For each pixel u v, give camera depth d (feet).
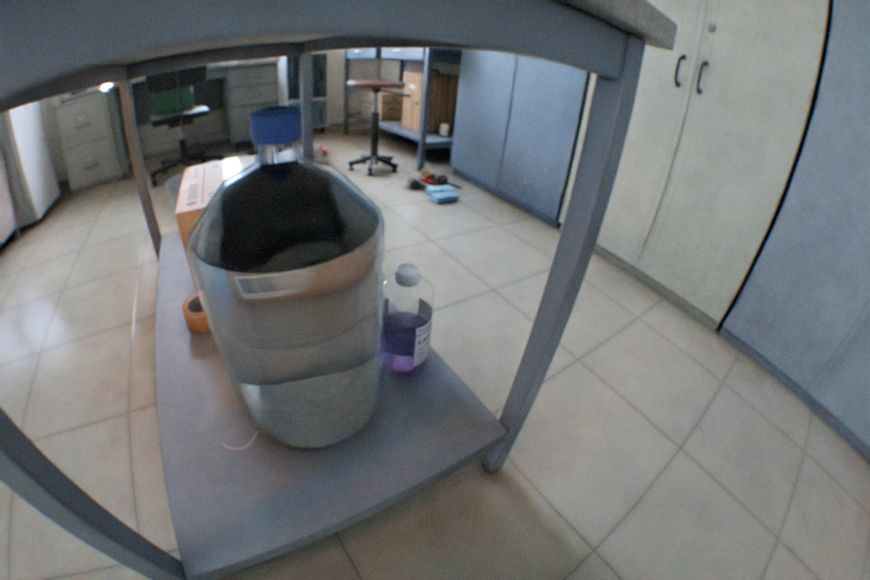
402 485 1.685
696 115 3.228
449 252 4.853
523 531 1.987
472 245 5.066
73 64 0.303
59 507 0.583
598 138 1.095
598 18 0.769
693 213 3.660
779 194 2.644
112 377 2.594
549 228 5.796
